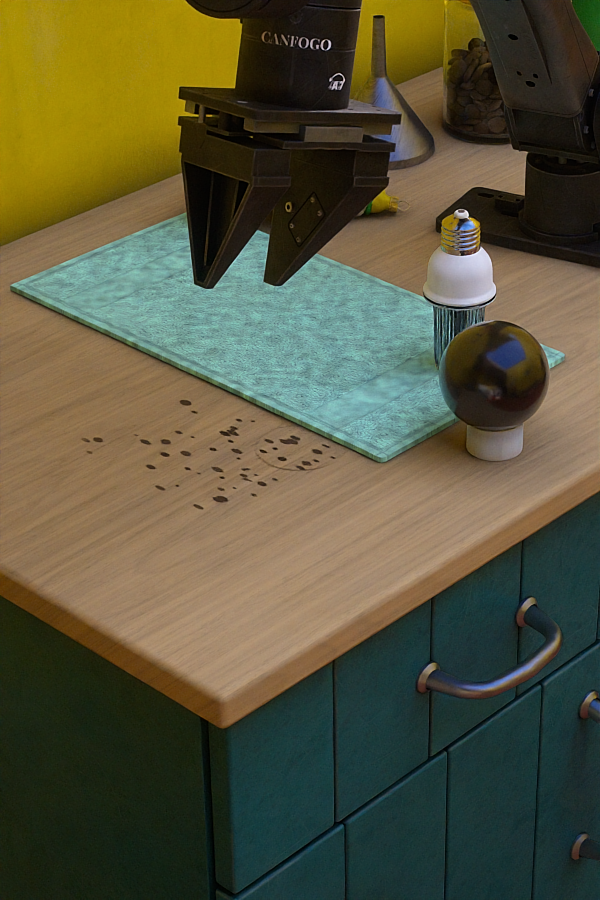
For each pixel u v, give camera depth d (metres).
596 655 1.482
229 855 1.251
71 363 1.494
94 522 1.317
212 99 1.137
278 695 1.225
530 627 1.404
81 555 1.285
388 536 1.298
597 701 1.492
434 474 1.359
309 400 1.434
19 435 1.410
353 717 1.289
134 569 1.272
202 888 1.281
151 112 1.753
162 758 1.257
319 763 1.280
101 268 1.613
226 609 1.235
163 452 1.388
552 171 1.603
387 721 1.318
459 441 1.393
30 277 1.602
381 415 1.416
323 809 1.300
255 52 1.138
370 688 1.292
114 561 1.279
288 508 1.327
